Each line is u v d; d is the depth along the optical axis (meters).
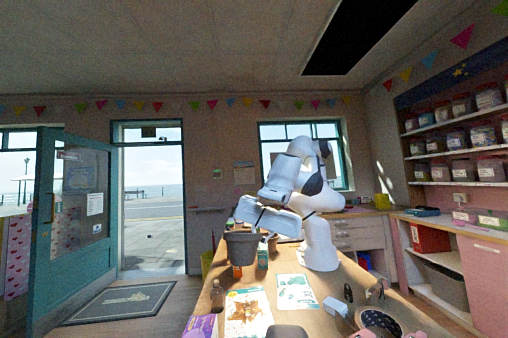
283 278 0.666
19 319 1.482
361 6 1.262
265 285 0.633
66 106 2.296
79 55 1.670
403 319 0.456
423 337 0.349
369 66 2.068
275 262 0.803
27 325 1.285
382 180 2.322
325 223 0.753
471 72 1.248
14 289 1.474
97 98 2.335
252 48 1.692
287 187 0.486
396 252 1.692
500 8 1.165
